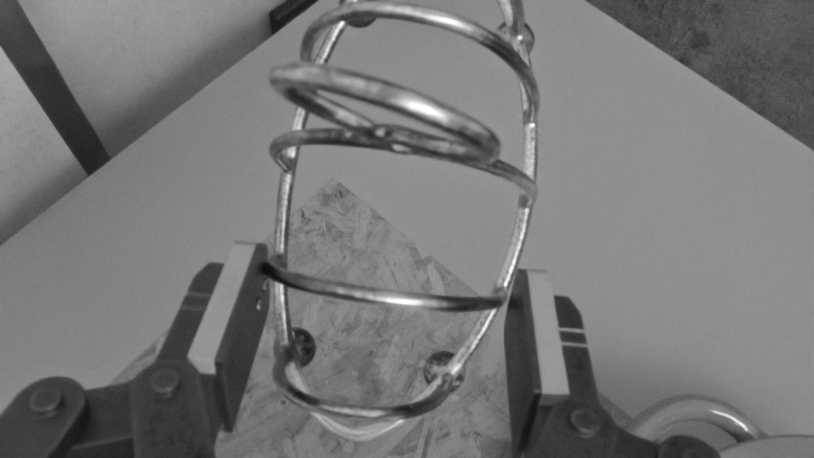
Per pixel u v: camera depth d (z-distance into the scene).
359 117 0.108
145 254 0.528
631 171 0.598
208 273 0.147
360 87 0.078
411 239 0.552
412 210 0.564
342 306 0.520
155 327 0.503
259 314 0.153
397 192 0.570
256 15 0.928
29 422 0.108
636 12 1.899
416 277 0.535
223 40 0.909
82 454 0.113
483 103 0.618
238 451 0.467
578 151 0.603
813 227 0.587
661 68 0.654
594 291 0.543
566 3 0.683
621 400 0.505
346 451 0.472
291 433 0.475
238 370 0.137
